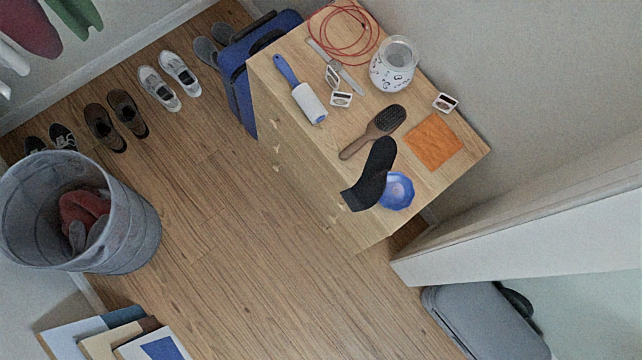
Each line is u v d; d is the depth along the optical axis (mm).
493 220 1019
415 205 1179
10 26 922
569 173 939
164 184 1932
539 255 877
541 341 1687
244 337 1811
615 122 870
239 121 2033
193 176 1952
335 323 1857
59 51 1091
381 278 1920
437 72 1248
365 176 1183
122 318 1617
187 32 2118
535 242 859
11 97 1794
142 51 2073
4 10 887
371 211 1165
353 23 1296
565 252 797
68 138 1888
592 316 1389
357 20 1299
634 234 629
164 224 1891
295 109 1214
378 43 1287
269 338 1819
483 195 1471
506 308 1697
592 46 808
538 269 915
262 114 1486
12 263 1376
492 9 944
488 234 1000
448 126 1244
